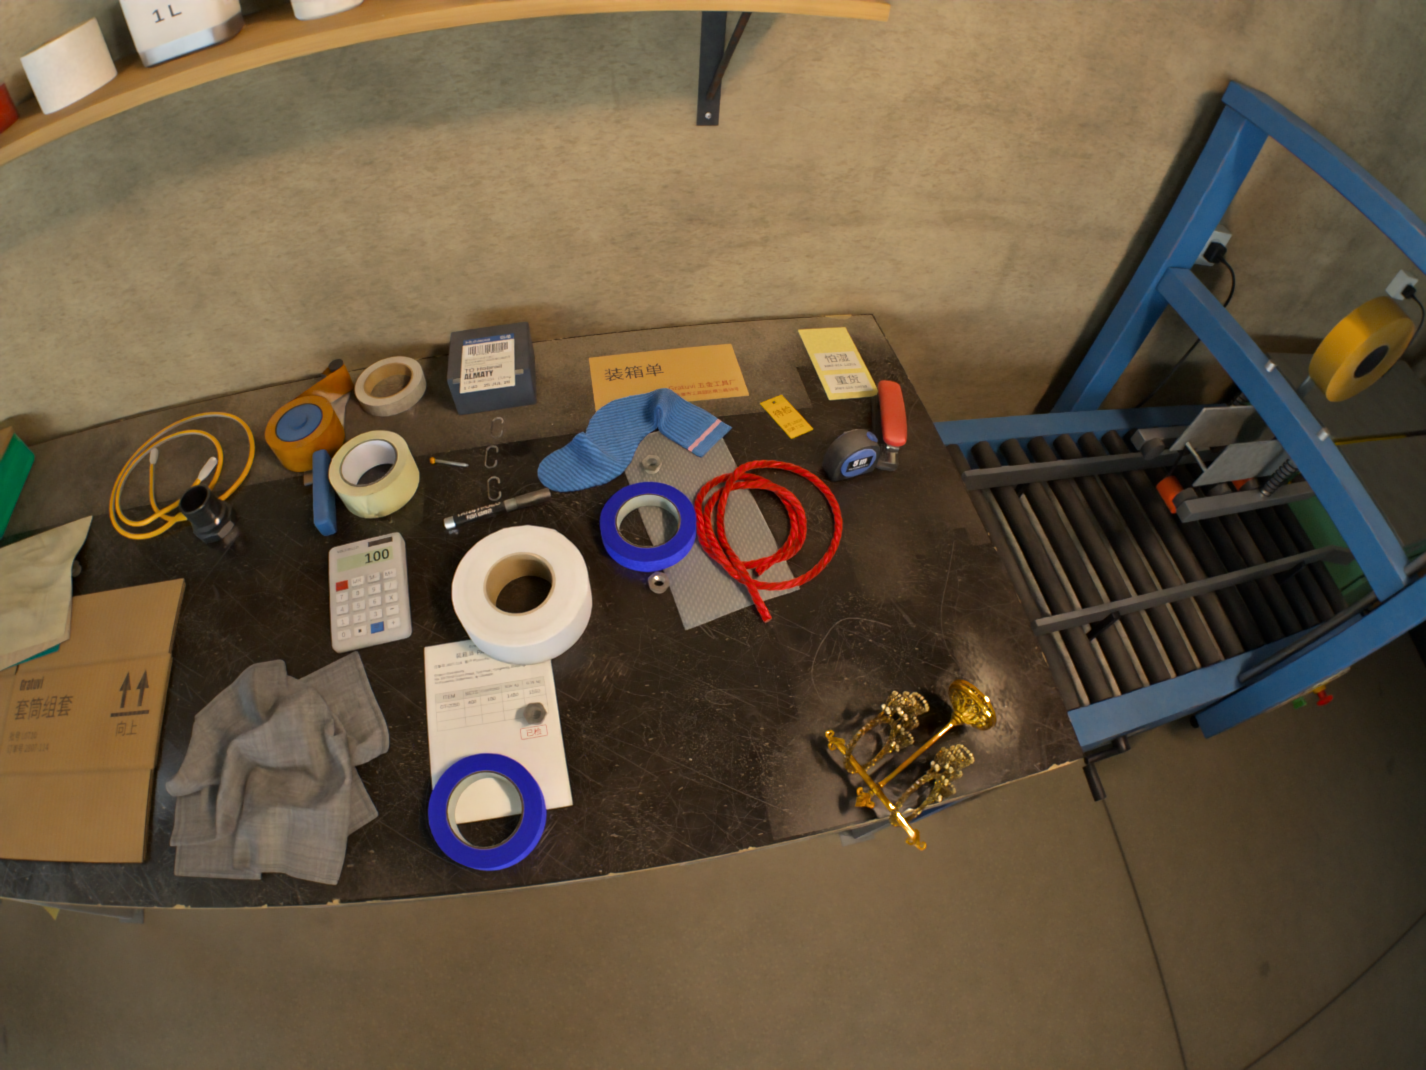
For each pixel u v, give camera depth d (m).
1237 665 0.951
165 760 0.620
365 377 0.923
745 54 0.685
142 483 0.830
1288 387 0.788
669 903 1.282
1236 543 1.123
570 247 0.885
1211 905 1.258
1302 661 0.773
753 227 0.913
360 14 0.434
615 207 0.844
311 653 0.708
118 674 0.661
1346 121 0.765
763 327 1.048
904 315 1.117
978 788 0.663
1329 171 0.573
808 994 1.187
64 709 0.627
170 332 0.812
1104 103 0.775
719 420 0.922
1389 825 1.327
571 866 0.606
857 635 0.758
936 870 1.331
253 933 1.160
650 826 0.633
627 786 0.654
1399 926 1.153
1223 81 0.728
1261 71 0.703
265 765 0.610
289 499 0.825
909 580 0.802
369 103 0.638
